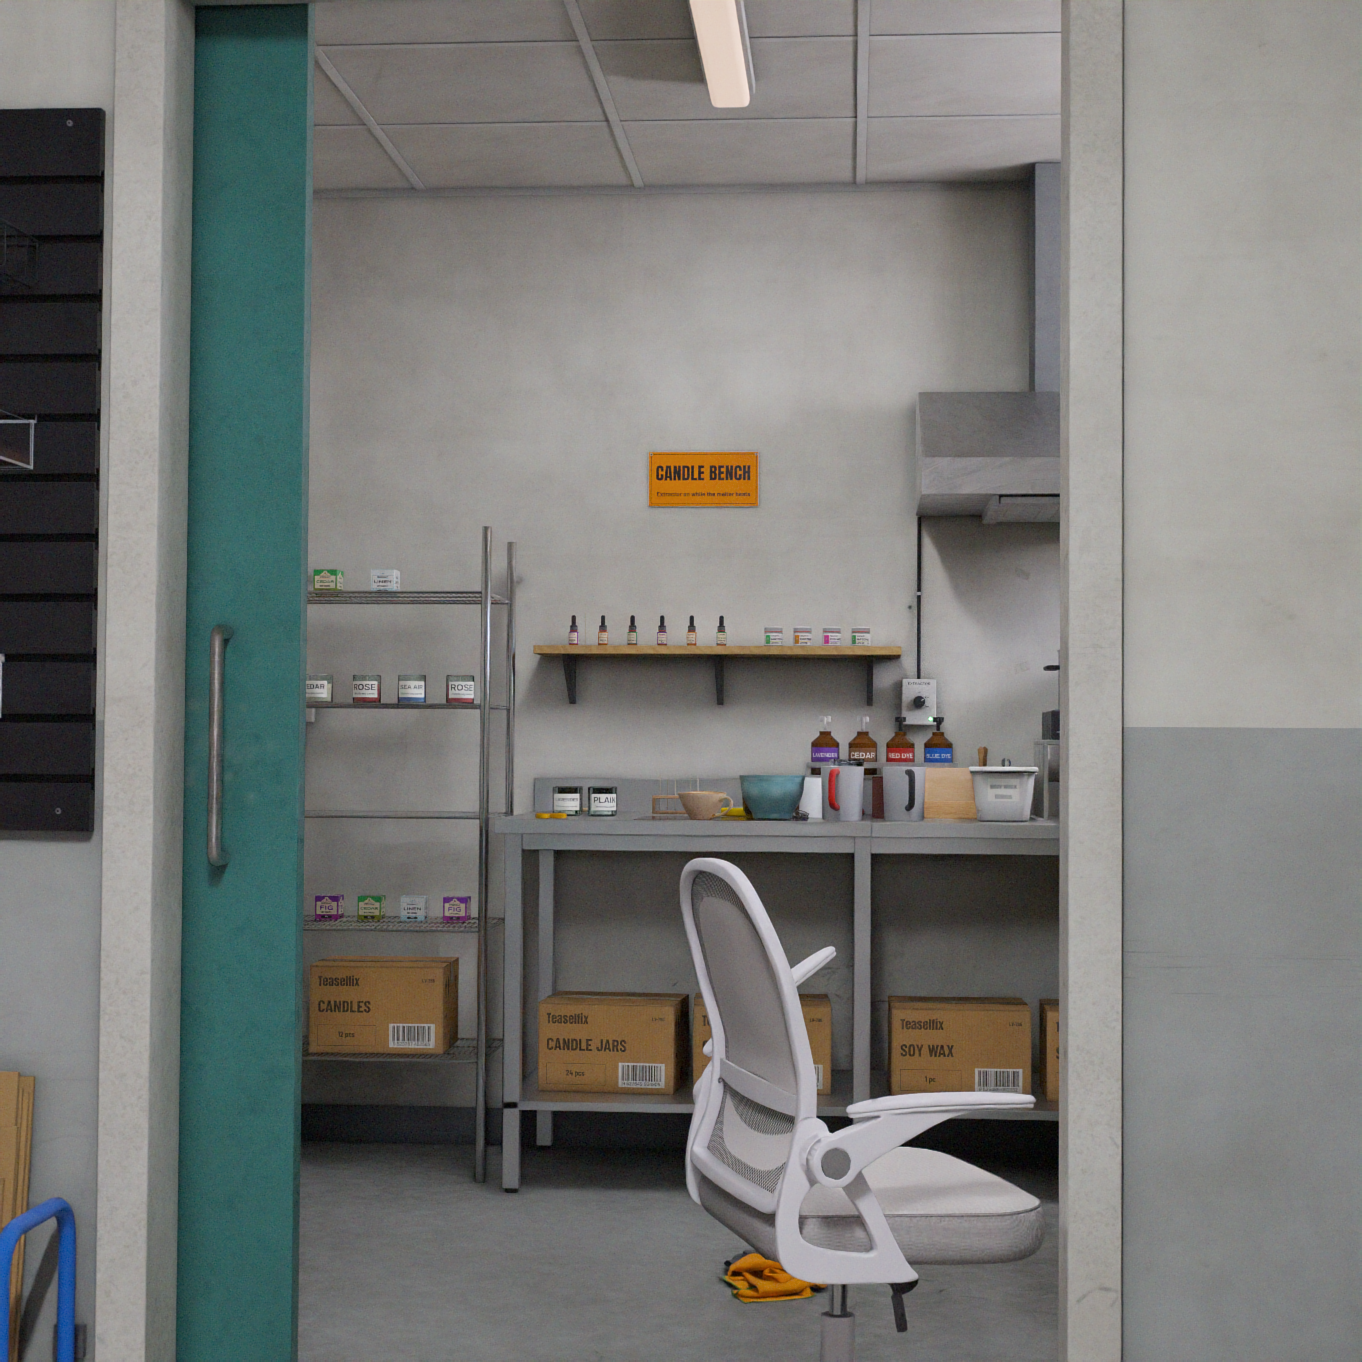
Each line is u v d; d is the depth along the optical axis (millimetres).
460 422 5919
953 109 5171
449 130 5378
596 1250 4621
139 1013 2724
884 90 5027
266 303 2901
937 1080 5285
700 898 3278
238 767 2884
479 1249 4622
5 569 2748
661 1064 5319
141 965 2725
